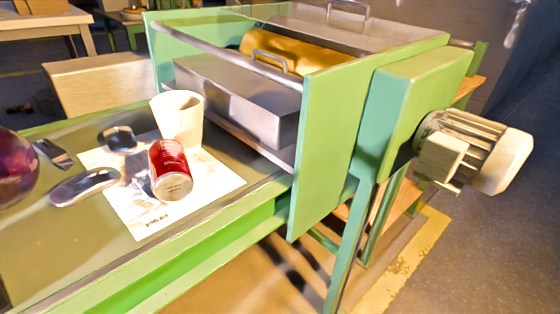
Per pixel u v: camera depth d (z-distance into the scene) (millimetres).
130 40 1974
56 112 1994
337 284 1021
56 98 750
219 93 654
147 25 748
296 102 585
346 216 1404
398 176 1081
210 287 1276
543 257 1518
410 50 606
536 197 1920
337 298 1092
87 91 736
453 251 1515
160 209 482
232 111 643
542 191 1976
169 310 1185
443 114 593
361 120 597
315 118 470
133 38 1981
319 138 509
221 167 585
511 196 1913
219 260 521
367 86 545
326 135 522
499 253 1522
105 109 786
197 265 511
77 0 6670
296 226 615
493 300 1304
